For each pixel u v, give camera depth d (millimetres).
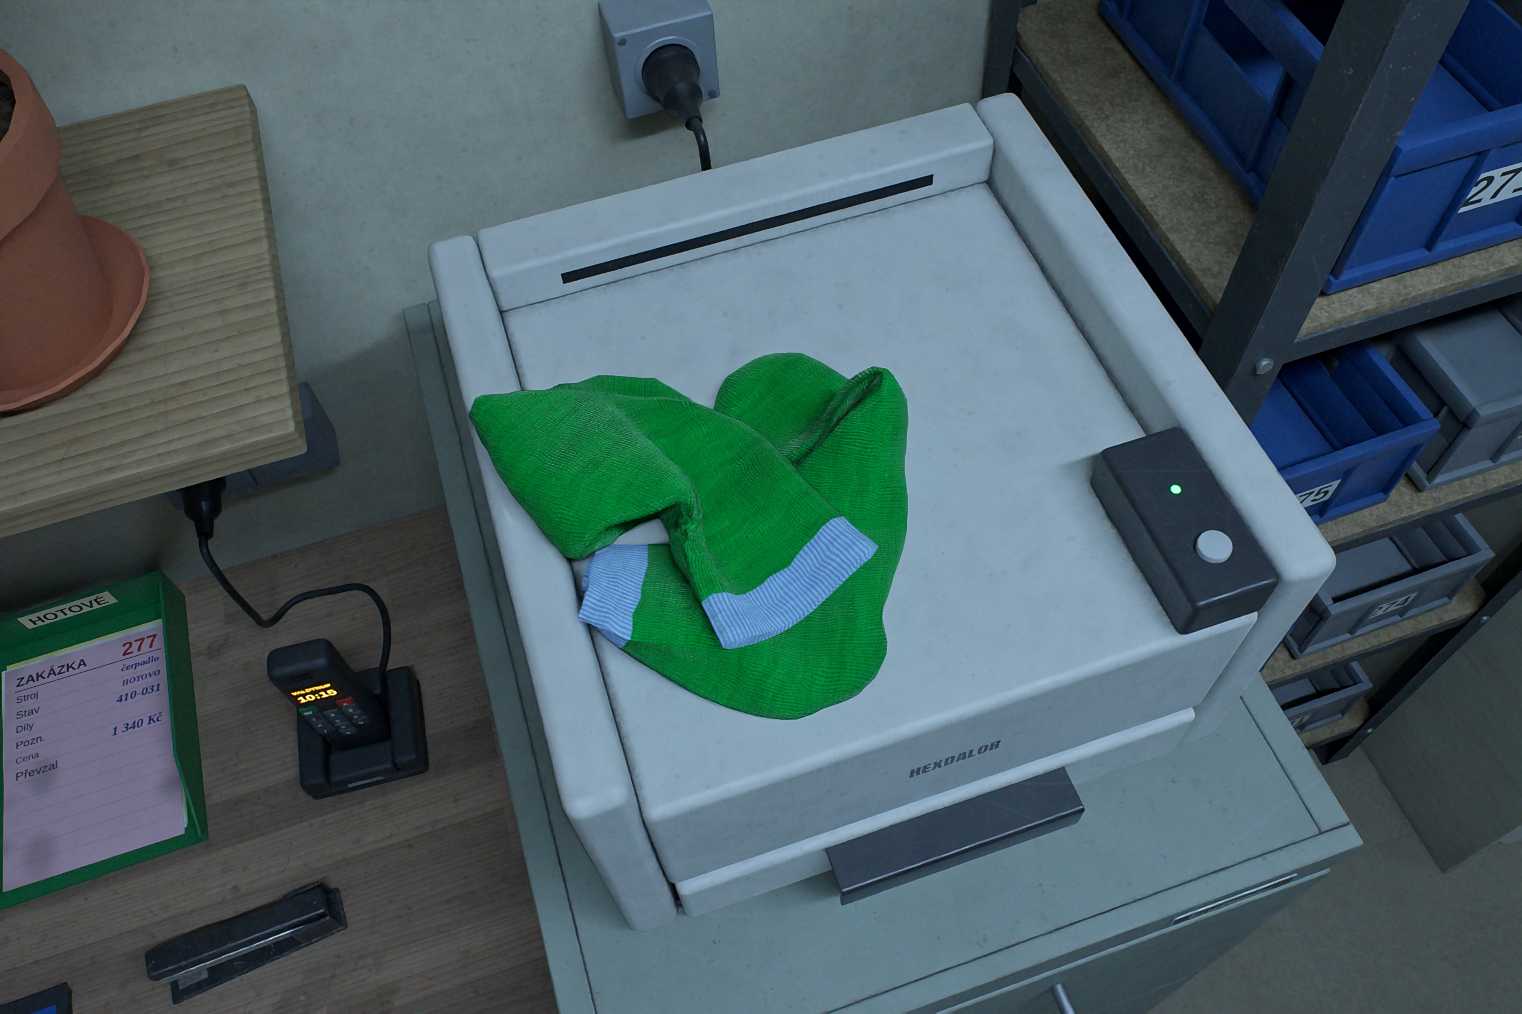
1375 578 1371
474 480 856
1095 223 663
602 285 702
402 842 992
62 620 1094
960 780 628
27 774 1033
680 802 532
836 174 696
